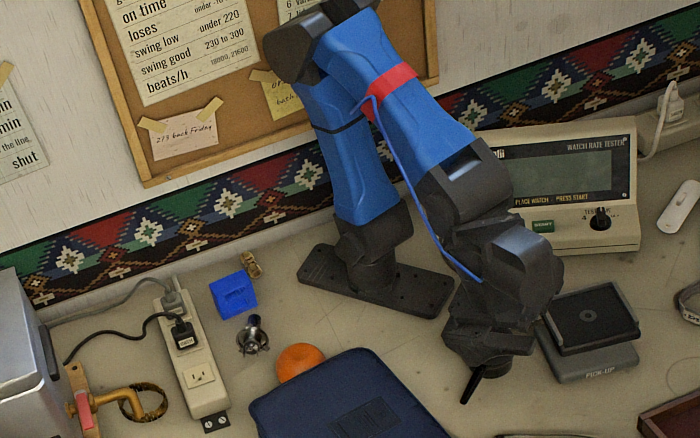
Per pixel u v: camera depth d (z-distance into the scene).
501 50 1.346
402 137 1.068
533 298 1.052
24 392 1.104
